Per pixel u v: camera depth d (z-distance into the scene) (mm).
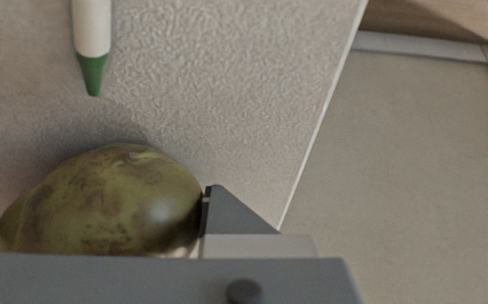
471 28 1018
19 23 95
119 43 101
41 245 110
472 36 1041
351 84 936
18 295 64
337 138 844
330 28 98
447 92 955
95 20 86
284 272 73
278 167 150
